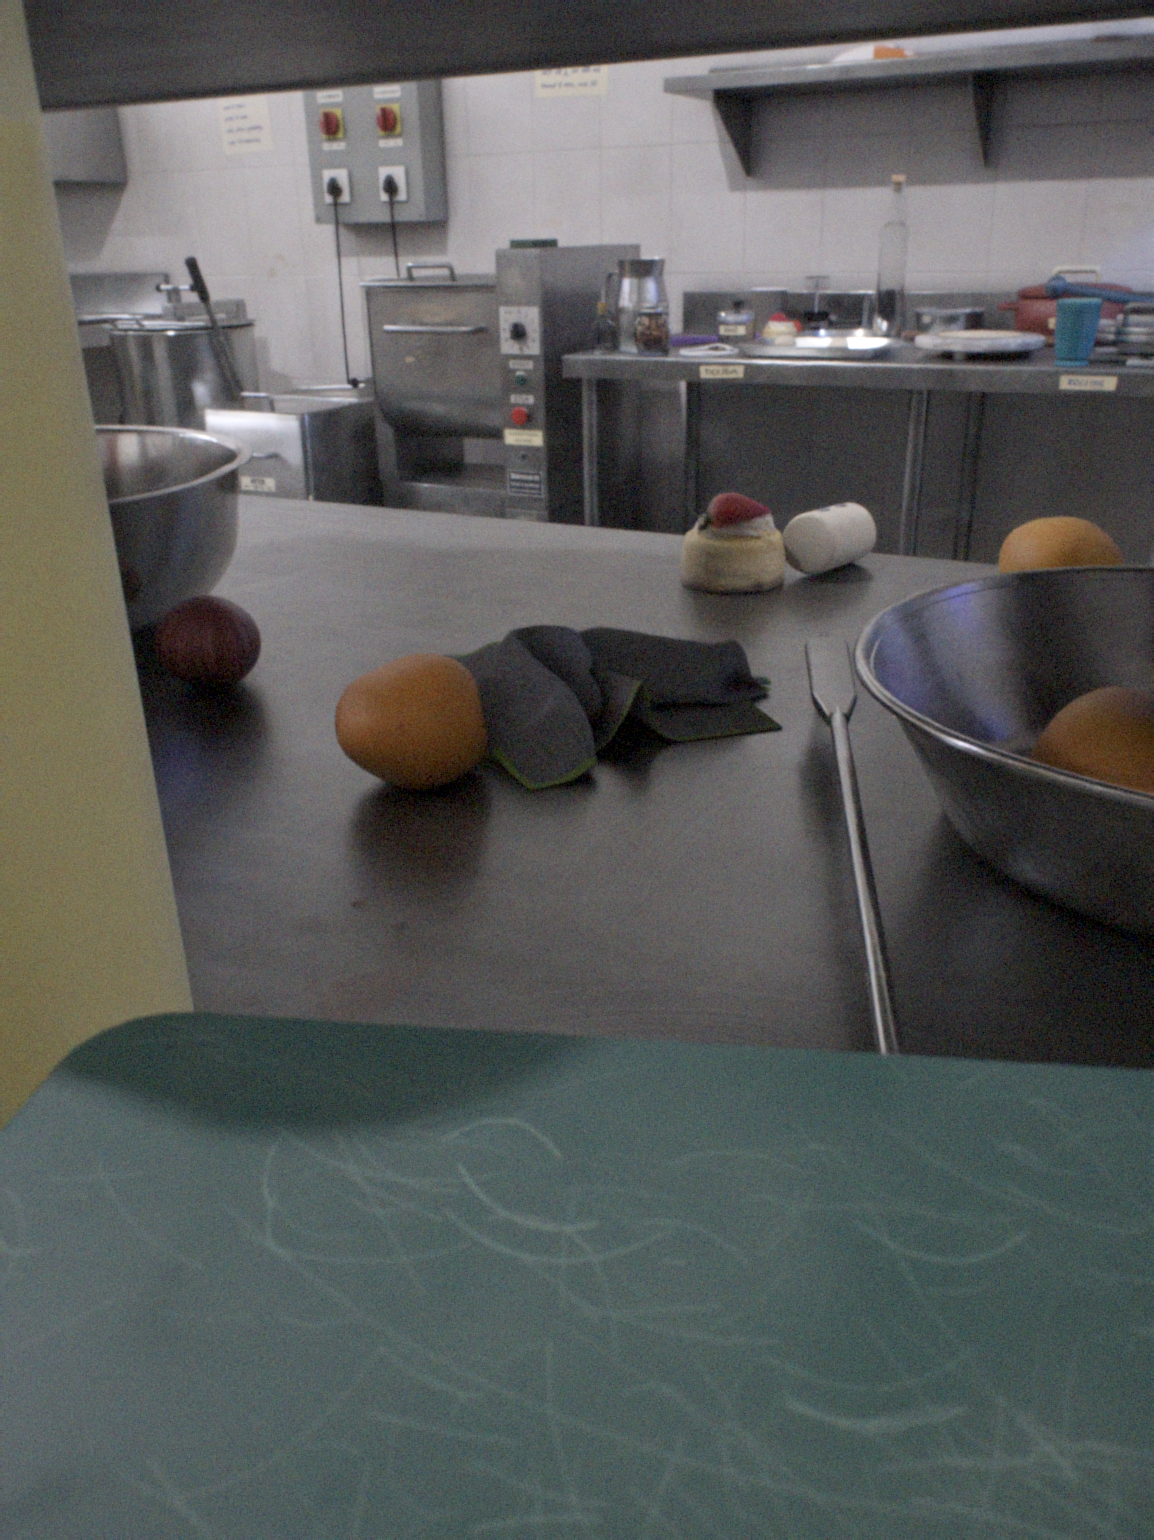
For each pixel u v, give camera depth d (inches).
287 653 32.07
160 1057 8.45
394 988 17.71
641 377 104.29
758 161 119.89
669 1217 6.99
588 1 22.00
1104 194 107.74
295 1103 7.98
